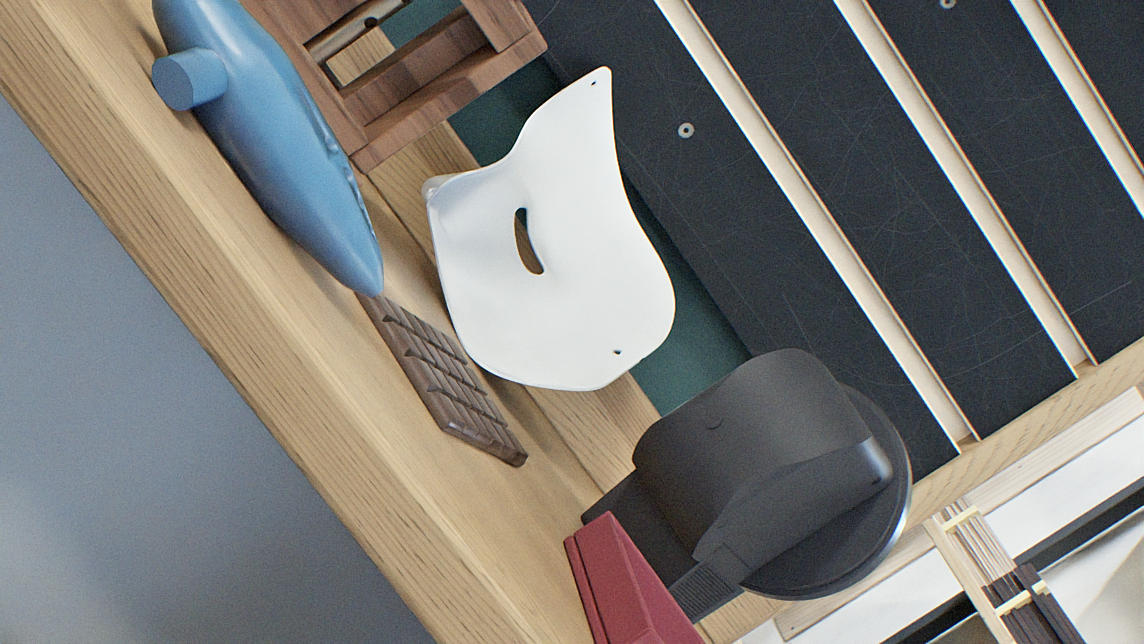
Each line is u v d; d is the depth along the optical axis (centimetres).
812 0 153.9
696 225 158.7
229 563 164.5
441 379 125.8
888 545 144.5
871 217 159.2
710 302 162.7
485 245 151.2
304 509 163.4
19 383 159.0
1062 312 162.6
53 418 160.0
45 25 100.0
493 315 150.7
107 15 110.0
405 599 110.3
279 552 164.4
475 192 150.9
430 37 135.1
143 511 162.7
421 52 135.1
